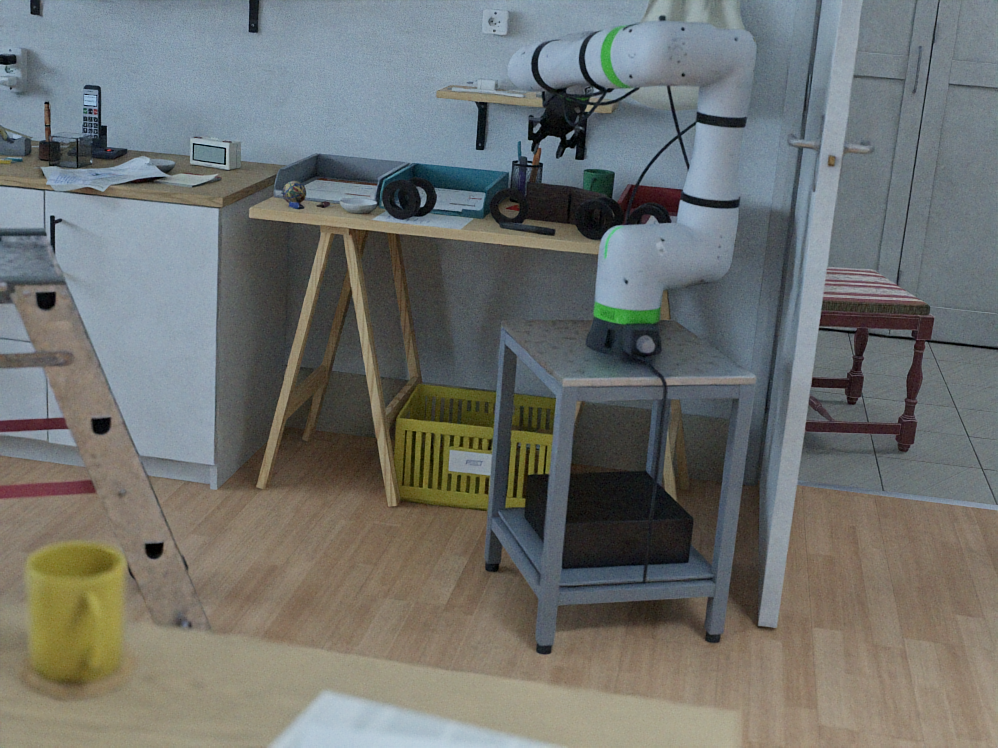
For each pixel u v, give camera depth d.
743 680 2.869
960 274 5.513
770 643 3.033
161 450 3.602
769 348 3.825
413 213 3.379
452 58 3.777
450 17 3.750
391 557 3.313
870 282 4.388
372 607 3.061
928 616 3.214
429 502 3.636
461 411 3.864
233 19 3.850
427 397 3.864
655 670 2.883
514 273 3.902
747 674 2.894
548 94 3.313
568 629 3.029
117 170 3.623
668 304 3.744
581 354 2.917
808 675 2.908
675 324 3.208
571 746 1.179
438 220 3.414
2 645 1.270
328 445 3.997
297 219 3.389
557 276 3.884
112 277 3.501
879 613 3.212
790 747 2.635
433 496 3.621
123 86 3.952
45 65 3.974
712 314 3.839
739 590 3.277
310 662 1.282
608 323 2.927
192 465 3.654
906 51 5.332
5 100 4.022
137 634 1.308
